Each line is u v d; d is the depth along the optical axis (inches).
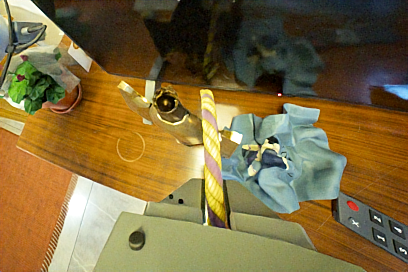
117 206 33.17
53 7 12.04
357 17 6.89
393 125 14.26
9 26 10.62
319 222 12.84
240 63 12.33
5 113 32.85
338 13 6.95
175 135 11.74
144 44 13.30
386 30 7.09
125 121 20.84
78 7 11.35
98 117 21.92
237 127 16.38
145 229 2.86
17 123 48.63
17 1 32.25
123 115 21.24
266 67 11.95
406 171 13.07
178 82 18.38
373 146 13.95
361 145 14.13
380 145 13.90
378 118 14.64
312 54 9.57
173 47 12.68
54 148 21.38
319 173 13.27
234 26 9.35
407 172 13.05
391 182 12.97
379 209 12.56
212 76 15.19
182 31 10.87
